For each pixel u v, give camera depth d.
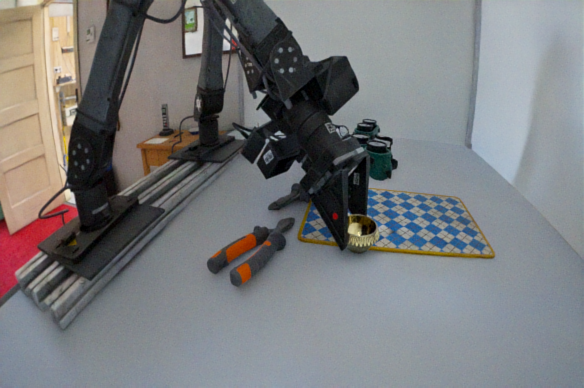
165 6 1.609
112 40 0.290
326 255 0.414
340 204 0.380
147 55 1.745
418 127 1.041
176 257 0.394
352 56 1.015
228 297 0.331
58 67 2.846
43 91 2.060
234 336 0.280
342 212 0.381
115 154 2.083
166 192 0.563
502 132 0.727
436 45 0.930
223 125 1.792
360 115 1.078
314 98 0.426
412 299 0.327
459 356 0.244
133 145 2.007
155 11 1.632
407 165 0.777
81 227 0.344
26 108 1.879
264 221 0.498
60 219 2.206
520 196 0.594
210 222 0.489
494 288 0.325
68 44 2.968
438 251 0.408
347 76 0.409
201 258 0.397
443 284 0.346
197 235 0.450
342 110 1.087
